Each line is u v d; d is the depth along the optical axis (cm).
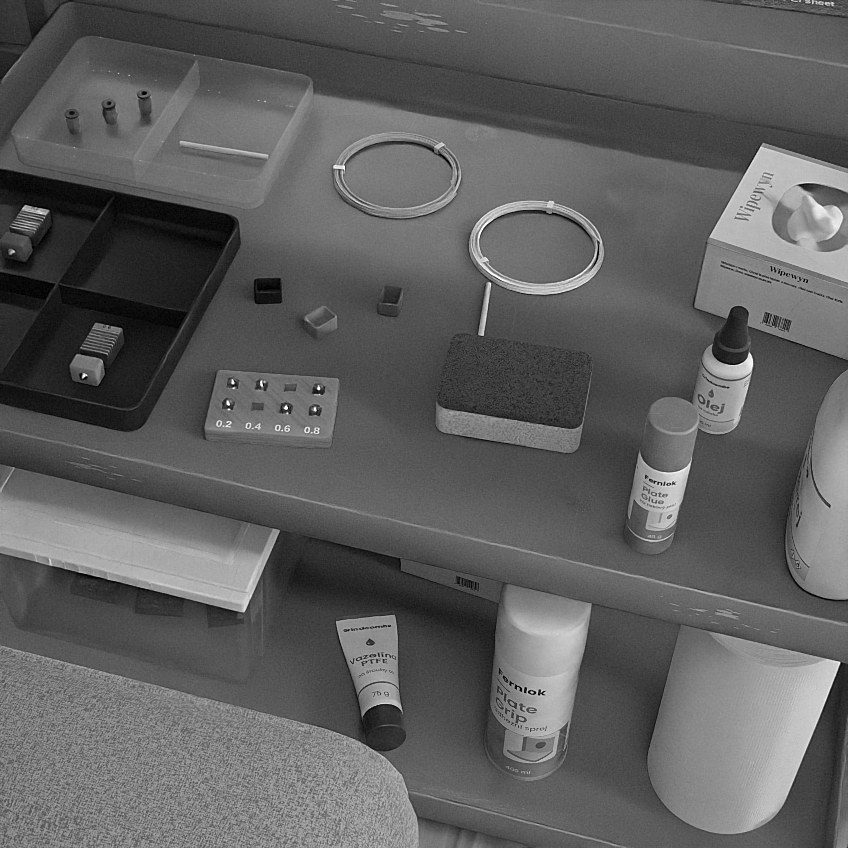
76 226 113.3
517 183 118.2
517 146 121.3
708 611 89.7
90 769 72.9
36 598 130.2
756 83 63.5
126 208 113.4
